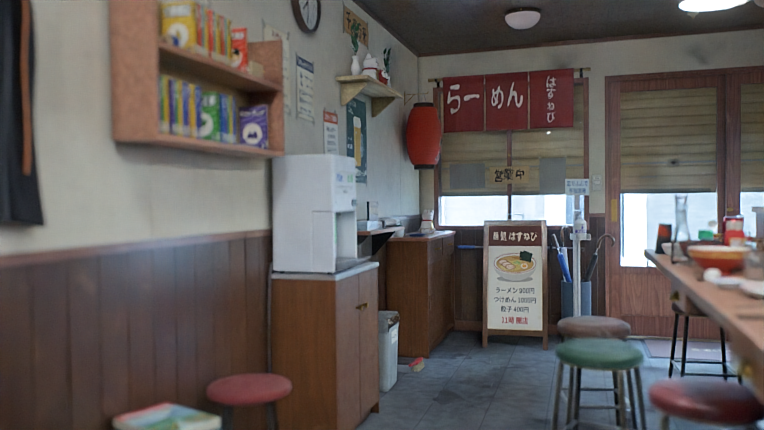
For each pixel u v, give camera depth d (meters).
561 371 2.370
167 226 2.154
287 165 2.813
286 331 2.825
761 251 2.466
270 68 2.642
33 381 1.627
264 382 2.306
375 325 3.280
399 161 4.910
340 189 2.838
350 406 2.920
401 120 4.970
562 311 4.974
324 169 2.761
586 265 5.114
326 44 3.510
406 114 5.114
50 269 1.680
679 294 2.280
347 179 2.924
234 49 2.400
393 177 4.751
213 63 2.138
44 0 1.666
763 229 2.804
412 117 4.932
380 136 4.447
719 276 2.092
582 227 4.612
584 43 5.069
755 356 1.247
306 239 2.795
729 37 4.769
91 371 1.818
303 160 2.789
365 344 3.127
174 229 2.191
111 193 1.898
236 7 2.593
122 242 1.940
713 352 4.510
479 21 4.530
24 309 1.601
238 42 2.394
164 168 2.140
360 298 3.059
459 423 3.159
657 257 2.962
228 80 2.402
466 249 5.397
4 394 1.545
